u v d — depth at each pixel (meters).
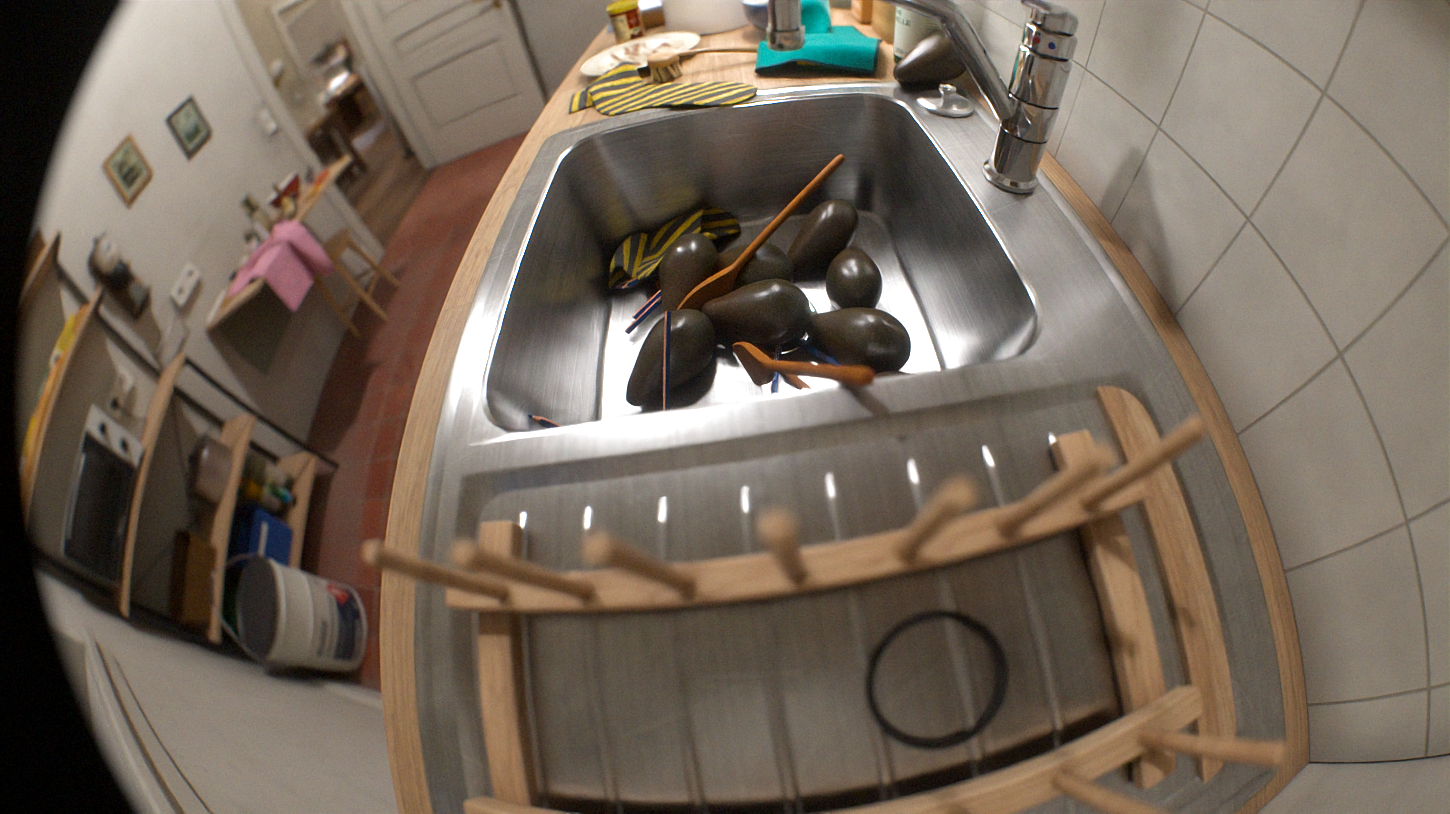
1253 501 0.204
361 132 3.631
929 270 0.462
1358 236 0.106
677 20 0.593
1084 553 0.207
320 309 1.371
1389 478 0.099
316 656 0.657
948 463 0.237
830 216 0.490
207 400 0.669
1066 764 0.130
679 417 0.248
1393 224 0.079
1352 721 0.079
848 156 0.519
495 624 0.182
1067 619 0.191
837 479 0.235
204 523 0.547
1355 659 0.096
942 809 0.127
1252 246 0.190
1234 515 0.198
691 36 0.572
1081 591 0.197
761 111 0.453
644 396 0.422
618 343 0.491
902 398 0.250
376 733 0.451
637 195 0.515
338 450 1.221
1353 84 0.070
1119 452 0.234
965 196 0.356
